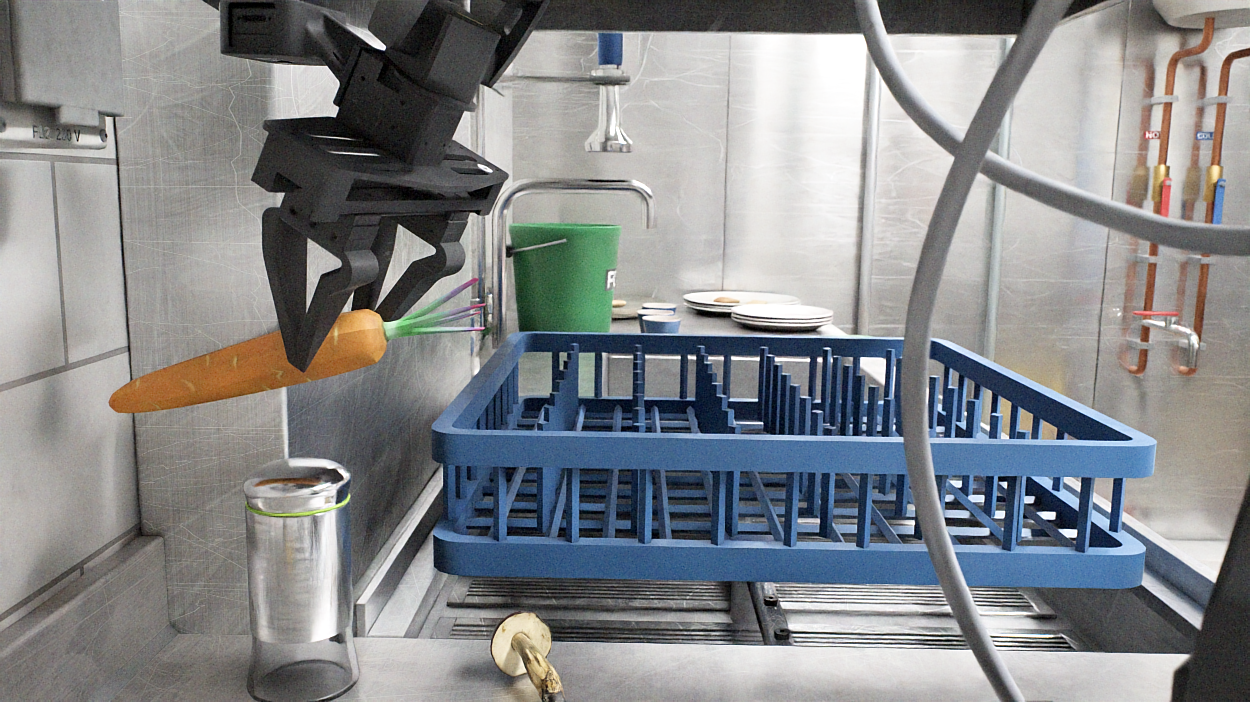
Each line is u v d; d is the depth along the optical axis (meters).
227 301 0.562
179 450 0.576
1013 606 0.964
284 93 0.560
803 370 1.690
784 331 1.913
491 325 1.530
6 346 0.458
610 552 0.681
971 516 0.797
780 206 2.332
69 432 0.510
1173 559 0.688
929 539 0.282
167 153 0.549
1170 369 2.378
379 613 0.621
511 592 0.978
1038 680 0.548
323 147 0.416
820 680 0.545
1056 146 2.301
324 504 0.498
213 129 0.547
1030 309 2.361
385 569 0.641
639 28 1.149
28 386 0.475
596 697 0.523
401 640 0.585
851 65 2.280
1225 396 2.386
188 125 0.547
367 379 0.746
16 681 0.444
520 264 1.793
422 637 0.881
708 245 2.348
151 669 0.546
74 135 0.418
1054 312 2.361
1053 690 0.537
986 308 2.362
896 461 0.668
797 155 2.313
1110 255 2.338
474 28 0.439
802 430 0.835
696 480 0.883
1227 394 2.385
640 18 1.147
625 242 2.350
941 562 0.284
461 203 0.502
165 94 0.544
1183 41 2.261
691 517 1.206
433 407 0.996
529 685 0.534
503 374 0.970
